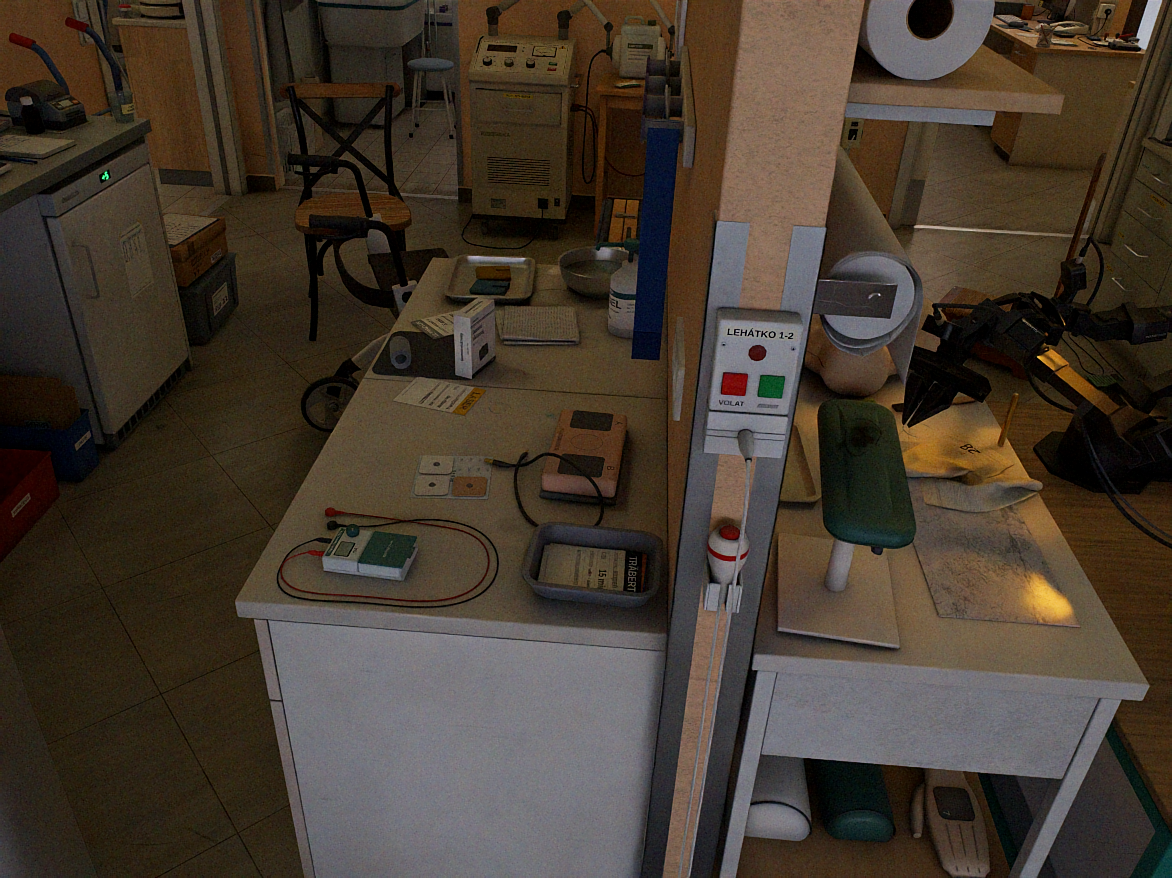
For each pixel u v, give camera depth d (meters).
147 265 3.077
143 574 2.517
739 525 1.056
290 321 3.858
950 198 5.642
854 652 1.165
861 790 1.474
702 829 1.335
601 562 1.274
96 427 2.945
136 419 3.109
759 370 0.918
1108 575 1.556
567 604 1.218
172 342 3.282
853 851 1.449
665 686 1.193
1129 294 3.735
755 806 1.441
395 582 1.241
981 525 1.395
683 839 1.304
